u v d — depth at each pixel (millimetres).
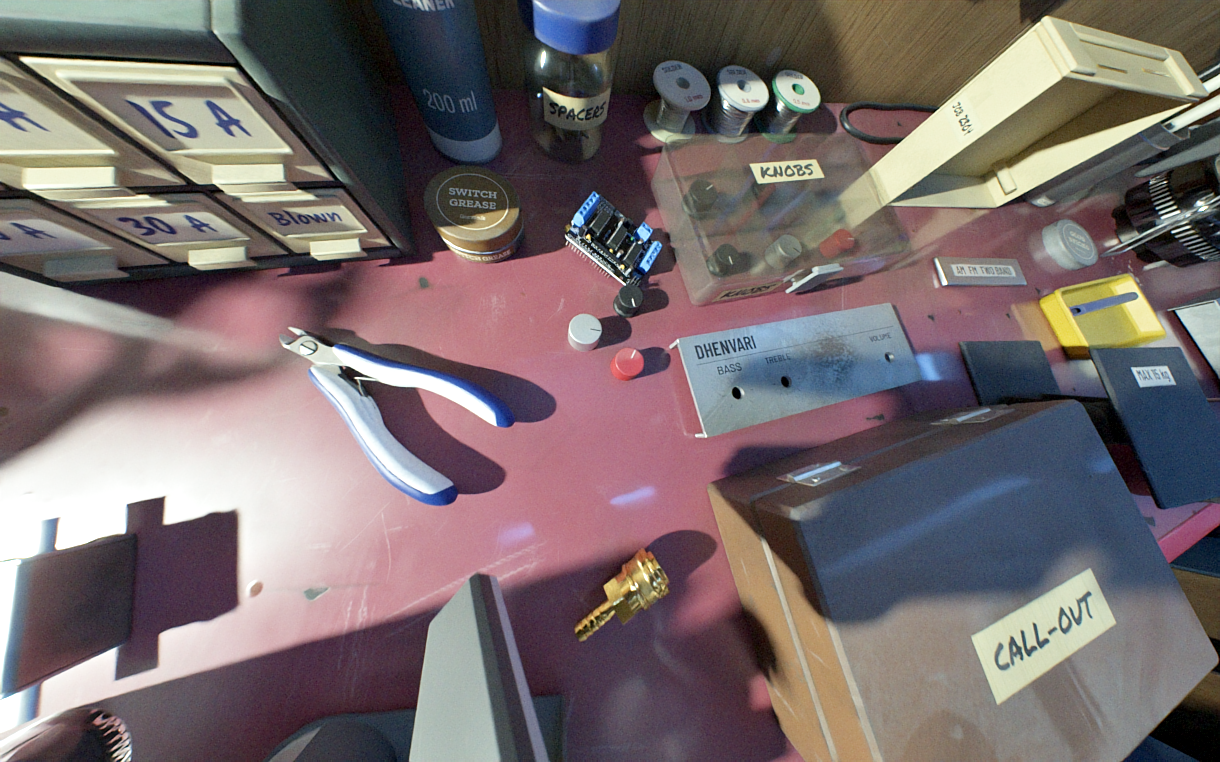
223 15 83
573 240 190
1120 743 125
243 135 105
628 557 171
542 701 144
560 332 193
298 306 165
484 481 165
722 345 197
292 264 167
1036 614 130
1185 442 197
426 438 164
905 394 242
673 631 167
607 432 185
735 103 234
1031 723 118
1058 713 122
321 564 142
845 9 234
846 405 227
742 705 166
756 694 169
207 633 129
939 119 242
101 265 134
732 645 172
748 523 150
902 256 279
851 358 218
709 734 160
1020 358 275
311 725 127
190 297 156
